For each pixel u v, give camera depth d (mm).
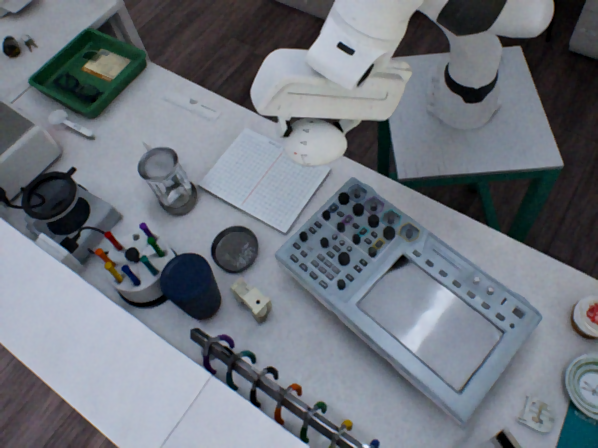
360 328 829
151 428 689
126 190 1156
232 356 806
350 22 596
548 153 1308
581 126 2221
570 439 826
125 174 1180
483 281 855
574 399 835
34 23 1494
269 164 1147
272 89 635
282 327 962
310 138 714
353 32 600
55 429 1744
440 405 785
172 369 728
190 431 683
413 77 1481
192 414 694
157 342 750
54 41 1444
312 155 718
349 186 970
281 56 645
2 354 1897
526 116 1374
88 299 795
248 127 1223
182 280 896
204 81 2547
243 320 975
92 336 763
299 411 782
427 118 1398
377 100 718
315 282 878
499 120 1375
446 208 1066
